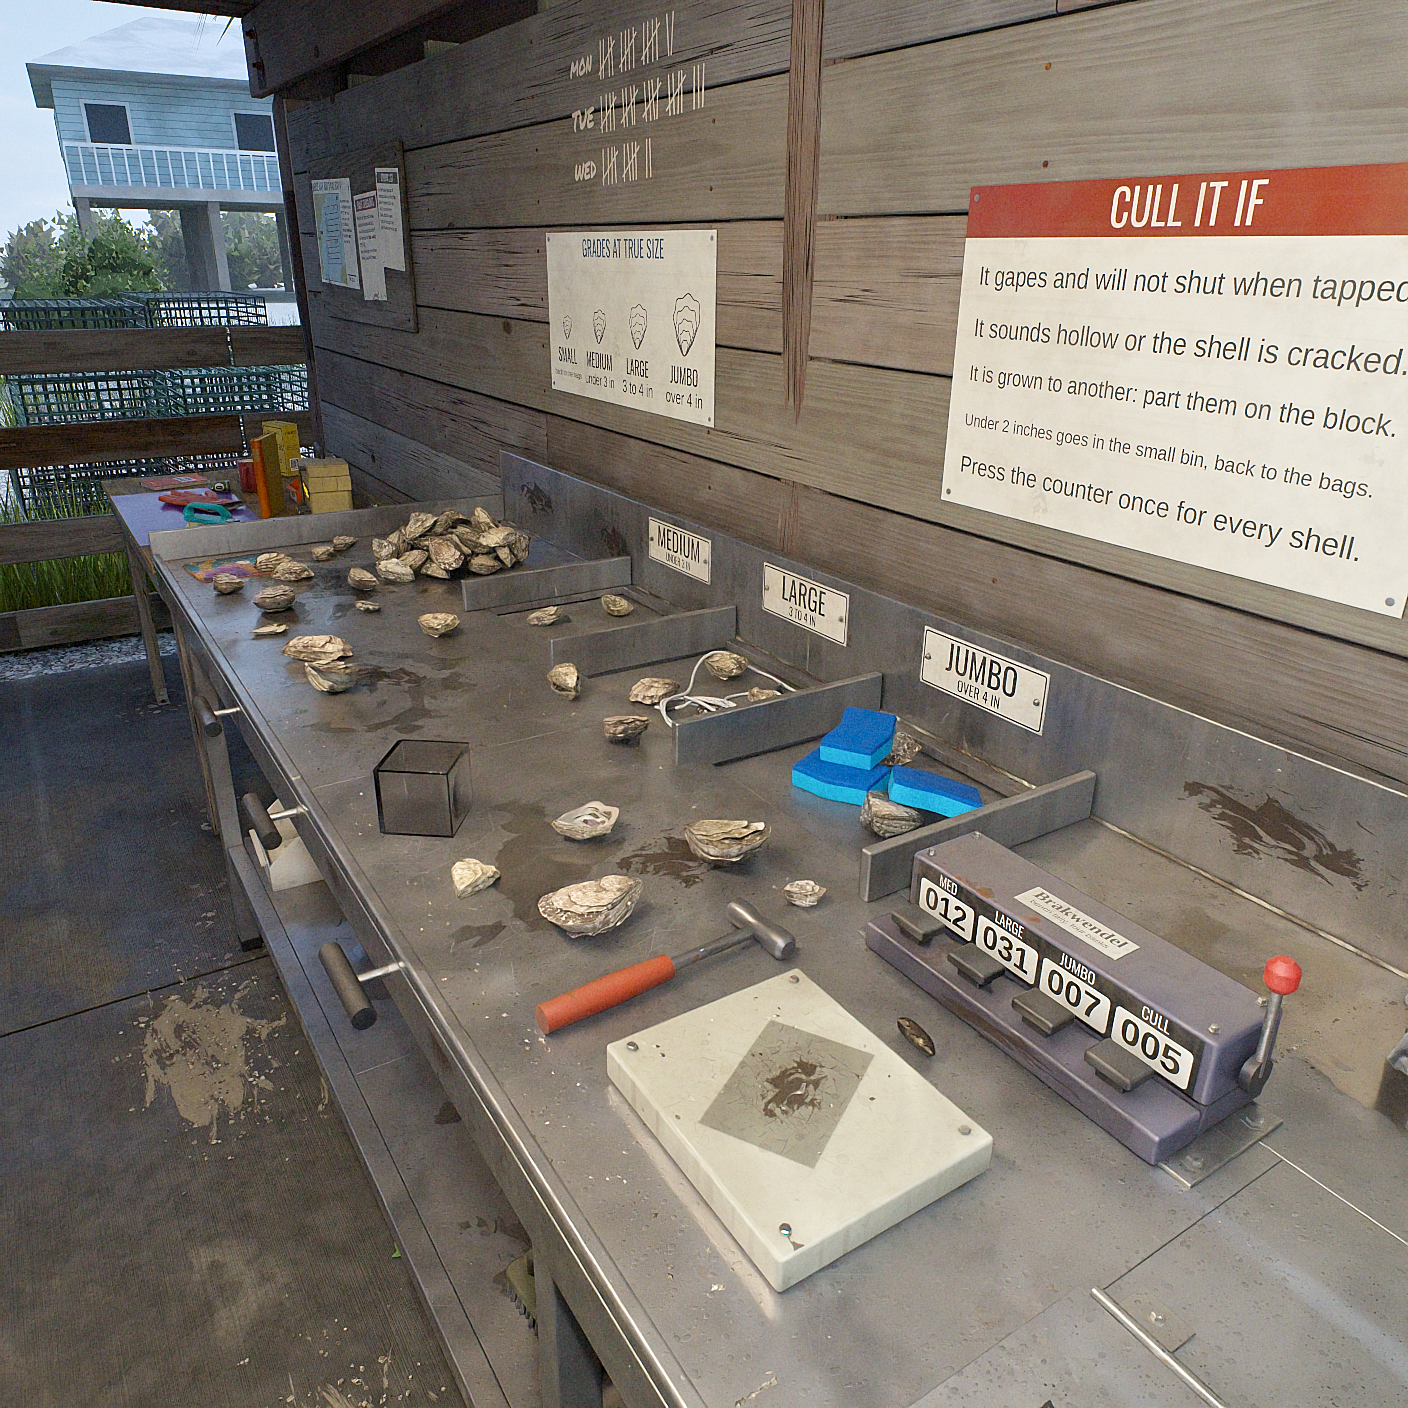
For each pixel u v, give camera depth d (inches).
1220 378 40.24
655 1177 28.35
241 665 62.73
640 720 53.20
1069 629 48.57
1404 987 36.18
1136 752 44.33
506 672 62.21
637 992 34.82
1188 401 41.50
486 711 56.91
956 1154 27.69
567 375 85.73
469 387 104.07
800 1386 23.16
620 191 73.71
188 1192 71.10
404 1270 65.86
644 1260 26.01
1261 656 41.09
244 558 84.01
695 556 70.62
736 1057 30.92
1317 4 35.09
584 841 44.47
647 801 47.79
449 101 94.93
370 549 87.35
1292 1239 26.80
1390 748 37.72
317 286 142.62
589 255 78.93
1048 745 48.27
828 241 57.05
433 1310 51.81
